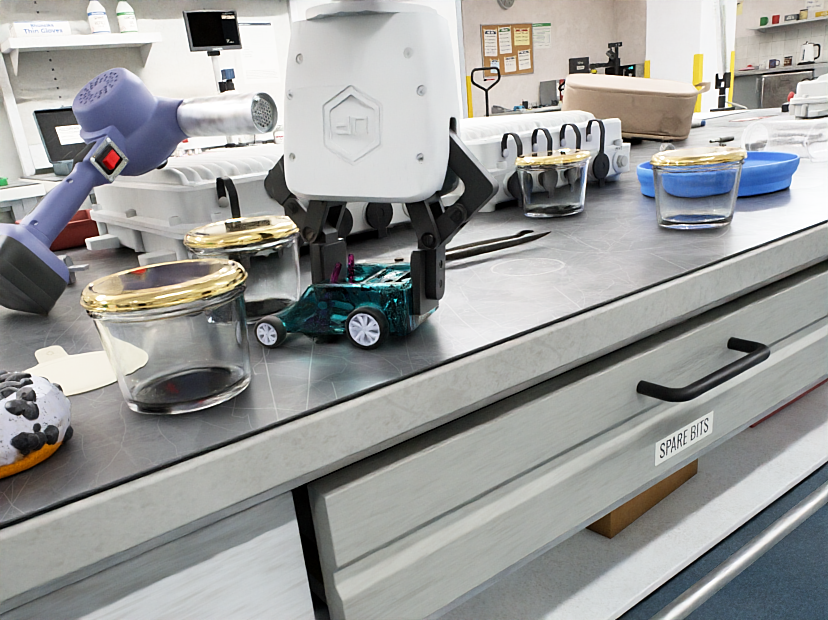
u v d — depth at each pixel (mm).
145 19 3360
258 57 3675
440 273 435
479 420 466
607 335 482
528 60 9231
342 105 399
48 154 2926
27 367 472
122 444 340
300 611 424
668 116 1473
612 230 697
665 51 5817
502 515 490
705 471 1515
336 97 399
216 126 636
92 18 3075
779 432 1640
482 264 618
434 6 4286
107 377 432
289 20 3723
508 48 8987
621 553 1284
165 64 3417
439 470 442
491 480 474
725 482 1467
